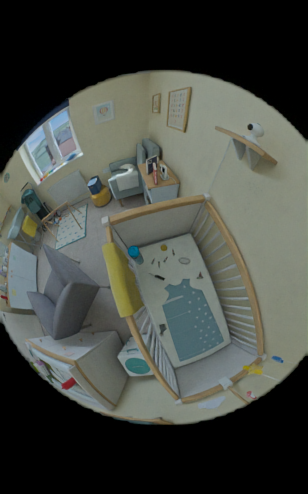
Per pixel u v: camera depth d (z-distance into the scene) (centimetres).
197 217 80.6
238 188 40.9
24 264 81.2
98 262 135.9
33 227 111.3
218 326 69.5
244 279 48.6
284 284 26.3
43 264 125.3
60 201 142.6
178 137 61.6
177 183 92.6
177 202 58.7
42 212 125.9
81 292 68.4
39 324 74.1
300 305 14.7
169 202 58.4
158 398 23.2
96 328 102.3
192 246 94.4
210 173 54.6
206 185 63.6
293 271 21.6
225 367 36.5
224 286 78.8
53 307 61.0
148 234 82.3
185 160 71.7
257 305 40.5
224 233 57.2
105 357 52.8
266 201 29.0
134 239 81.6
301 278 17.0
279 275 29.5
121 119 71.9
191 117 35.2
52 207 145.9
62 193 131.7
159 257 89.9
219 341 63.2
